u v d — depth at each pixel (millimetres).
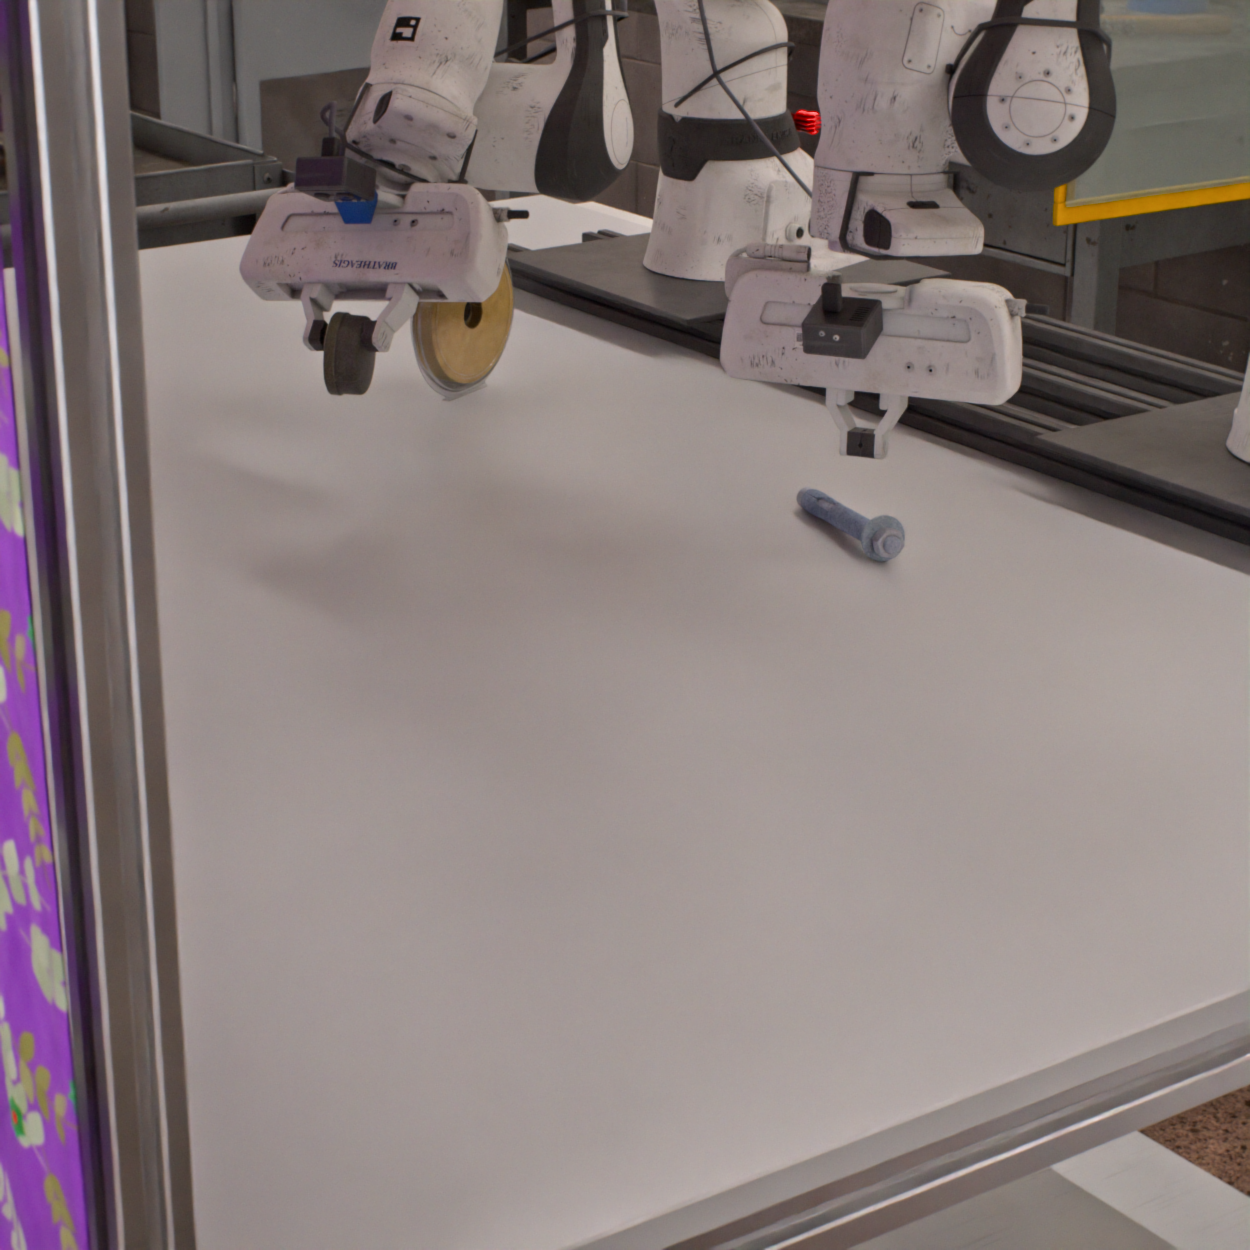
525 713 1612
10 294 2575
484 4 2053
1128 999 1284
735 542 1903
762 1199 1148
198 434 2147
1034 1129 1265
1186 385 2221
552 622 1755
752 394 2255
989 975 1307
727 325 1876
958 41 1791
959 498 1996
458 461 2080
